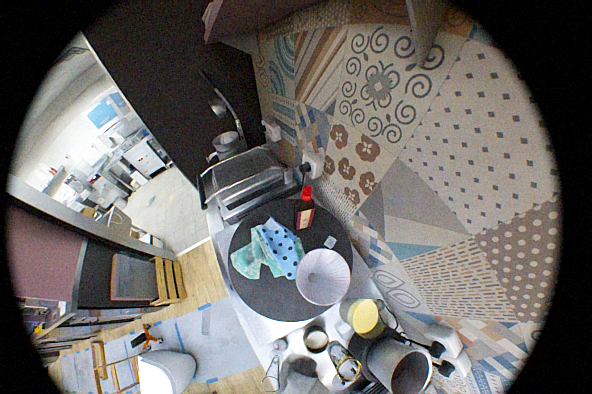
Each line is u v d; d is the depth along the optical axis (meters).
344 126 0.265
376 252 0.371
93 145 1.226
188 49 0.256
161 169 2.468
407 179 0.194
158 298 0.872
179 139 0.549
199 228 1.624
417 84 0.096
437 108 0.093
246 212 0.511
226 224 0.599
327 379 0.294
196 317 1.113
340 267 0.244
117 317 0.692
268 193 0.513
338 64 0.171
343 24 0.102
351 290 0.352
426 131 0.124
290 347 0.362
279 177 0.474
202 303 1.188
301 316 0.295
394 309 0.364
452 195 0.127
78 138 0.930
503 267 0.065
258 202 0.501
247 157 0.525
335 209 0.496
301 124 0.409
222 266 0.510
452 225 0.140
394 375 0.194
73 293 0.280
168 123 0.454
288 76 0.307
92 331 0.560
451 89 0.064
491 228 0.080
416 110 0.120
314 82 0.251
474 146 0.074
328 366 0.318
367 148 0.245
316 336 0.370
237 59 0.375
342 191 0.406
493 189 0.068
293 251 0.354
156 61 0.229
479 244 0.100
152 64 0.228
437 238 0.173
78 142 0.968
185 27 0.182
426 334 0.200
